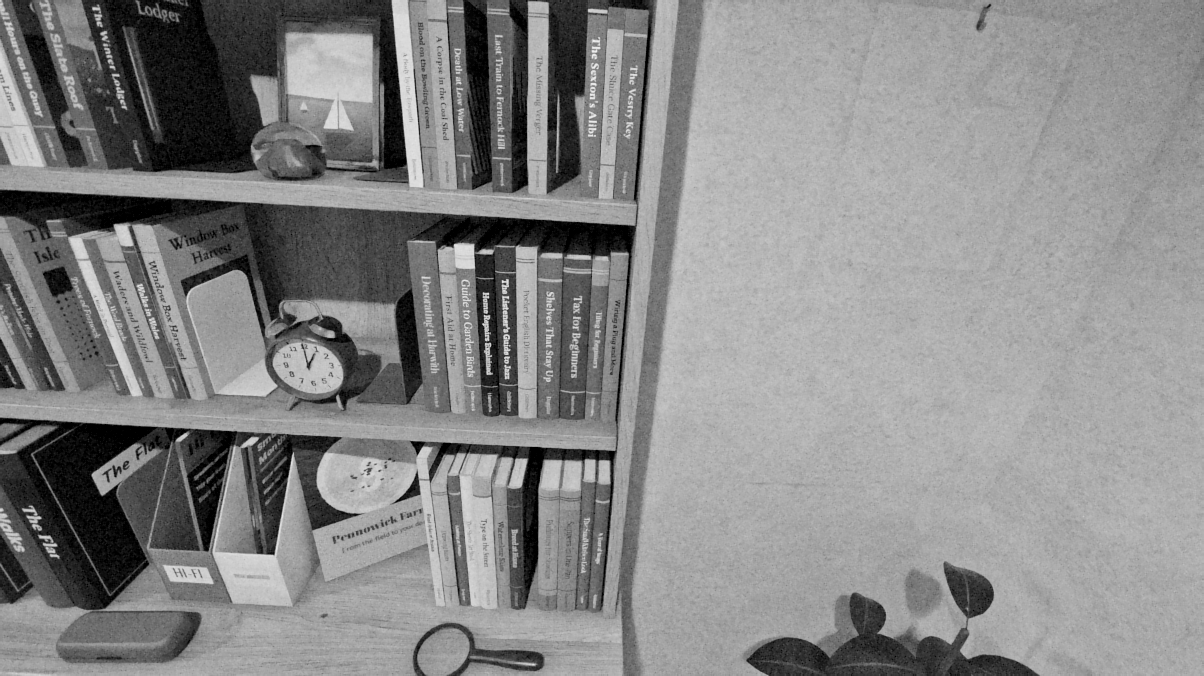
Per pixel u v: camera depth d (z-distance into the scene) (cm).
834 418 94.3
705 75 69.1
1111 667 75.8
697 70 68.8
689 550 109.1
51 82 47.6
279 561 69.7
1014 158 74.1
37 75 46.3
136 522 74.8
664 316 84.9
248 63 65.4
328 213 74.1
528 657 67.4
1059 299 84.1
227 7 62.6
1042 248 80.2
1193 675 65.1
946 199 76.7
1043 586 88.7
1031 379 90.9
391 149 70.3
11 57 45.5
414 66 46.5
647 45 48.9
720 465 98.9
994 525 100.7
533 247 56.5
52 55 45.2
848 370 89.8
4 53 45.3
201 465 67.7
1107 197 76.6
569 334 59.2
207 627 69.5
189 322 59.4
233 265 66.3
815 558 110.6
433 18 44.6
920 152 73.7
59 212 58.8
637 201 50.8
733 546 108.7
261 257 76.9
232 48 64.6
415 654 67.1
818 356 88.5
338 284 78.9
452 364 60.9
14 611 68.9
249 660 65.8
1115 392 78.3
